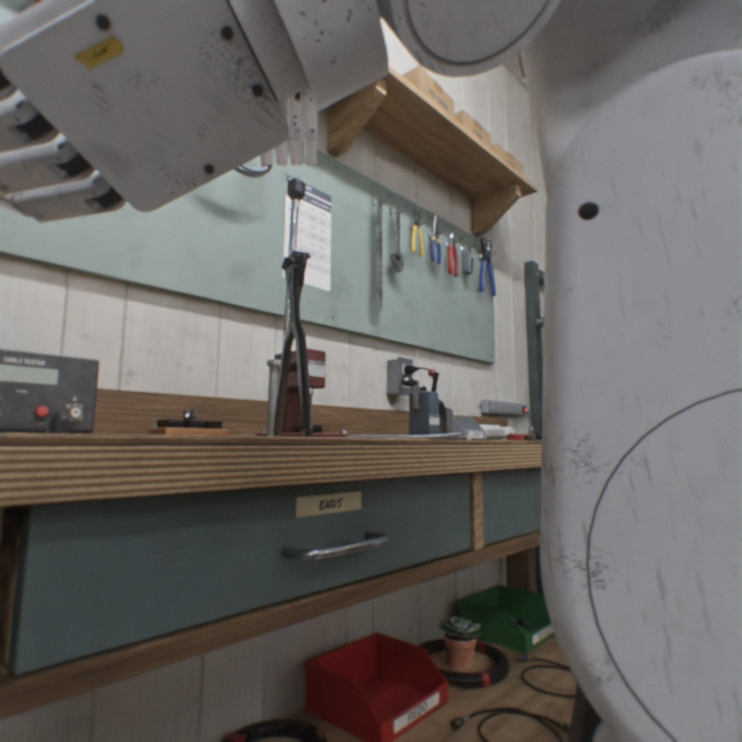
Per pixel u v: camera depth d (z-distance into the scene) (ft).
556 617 0.587
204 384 3.576
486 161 5.659
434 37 0.643
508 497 2.599
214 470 1.260
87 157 0.687
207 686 3.387
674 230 0.583
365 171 5.074
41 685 1.067
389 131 5.121
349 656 4.047
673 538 0.543
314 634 4.076
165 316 3.414
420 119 4.927
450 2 0.616
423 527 2.070
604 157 0.624
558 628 0.586
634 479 0.564
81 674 1.122
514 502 2.639
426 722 3.533
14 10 2.859
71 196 0.775
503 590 5.730
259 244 3.949
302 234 4.277
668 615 0.535
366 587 1.785
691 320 0.564
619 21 0.810
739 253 0.555
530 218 7.853
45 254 2.859
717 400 0.544
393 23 0.618
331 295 4.467
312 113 2.048
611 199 0.614
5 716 1.018
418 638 5.013
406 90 4.521
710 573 0.526
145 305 3.321
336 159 4.781
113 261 3.128
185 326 3.512
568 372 0.607
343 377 4.581
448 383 5.796
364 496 1.838
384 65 0.675
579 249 0.620
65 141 0.713
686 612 0.530
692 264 0.571
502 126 7.436
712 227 0.568
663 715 0.526
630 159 0.612
